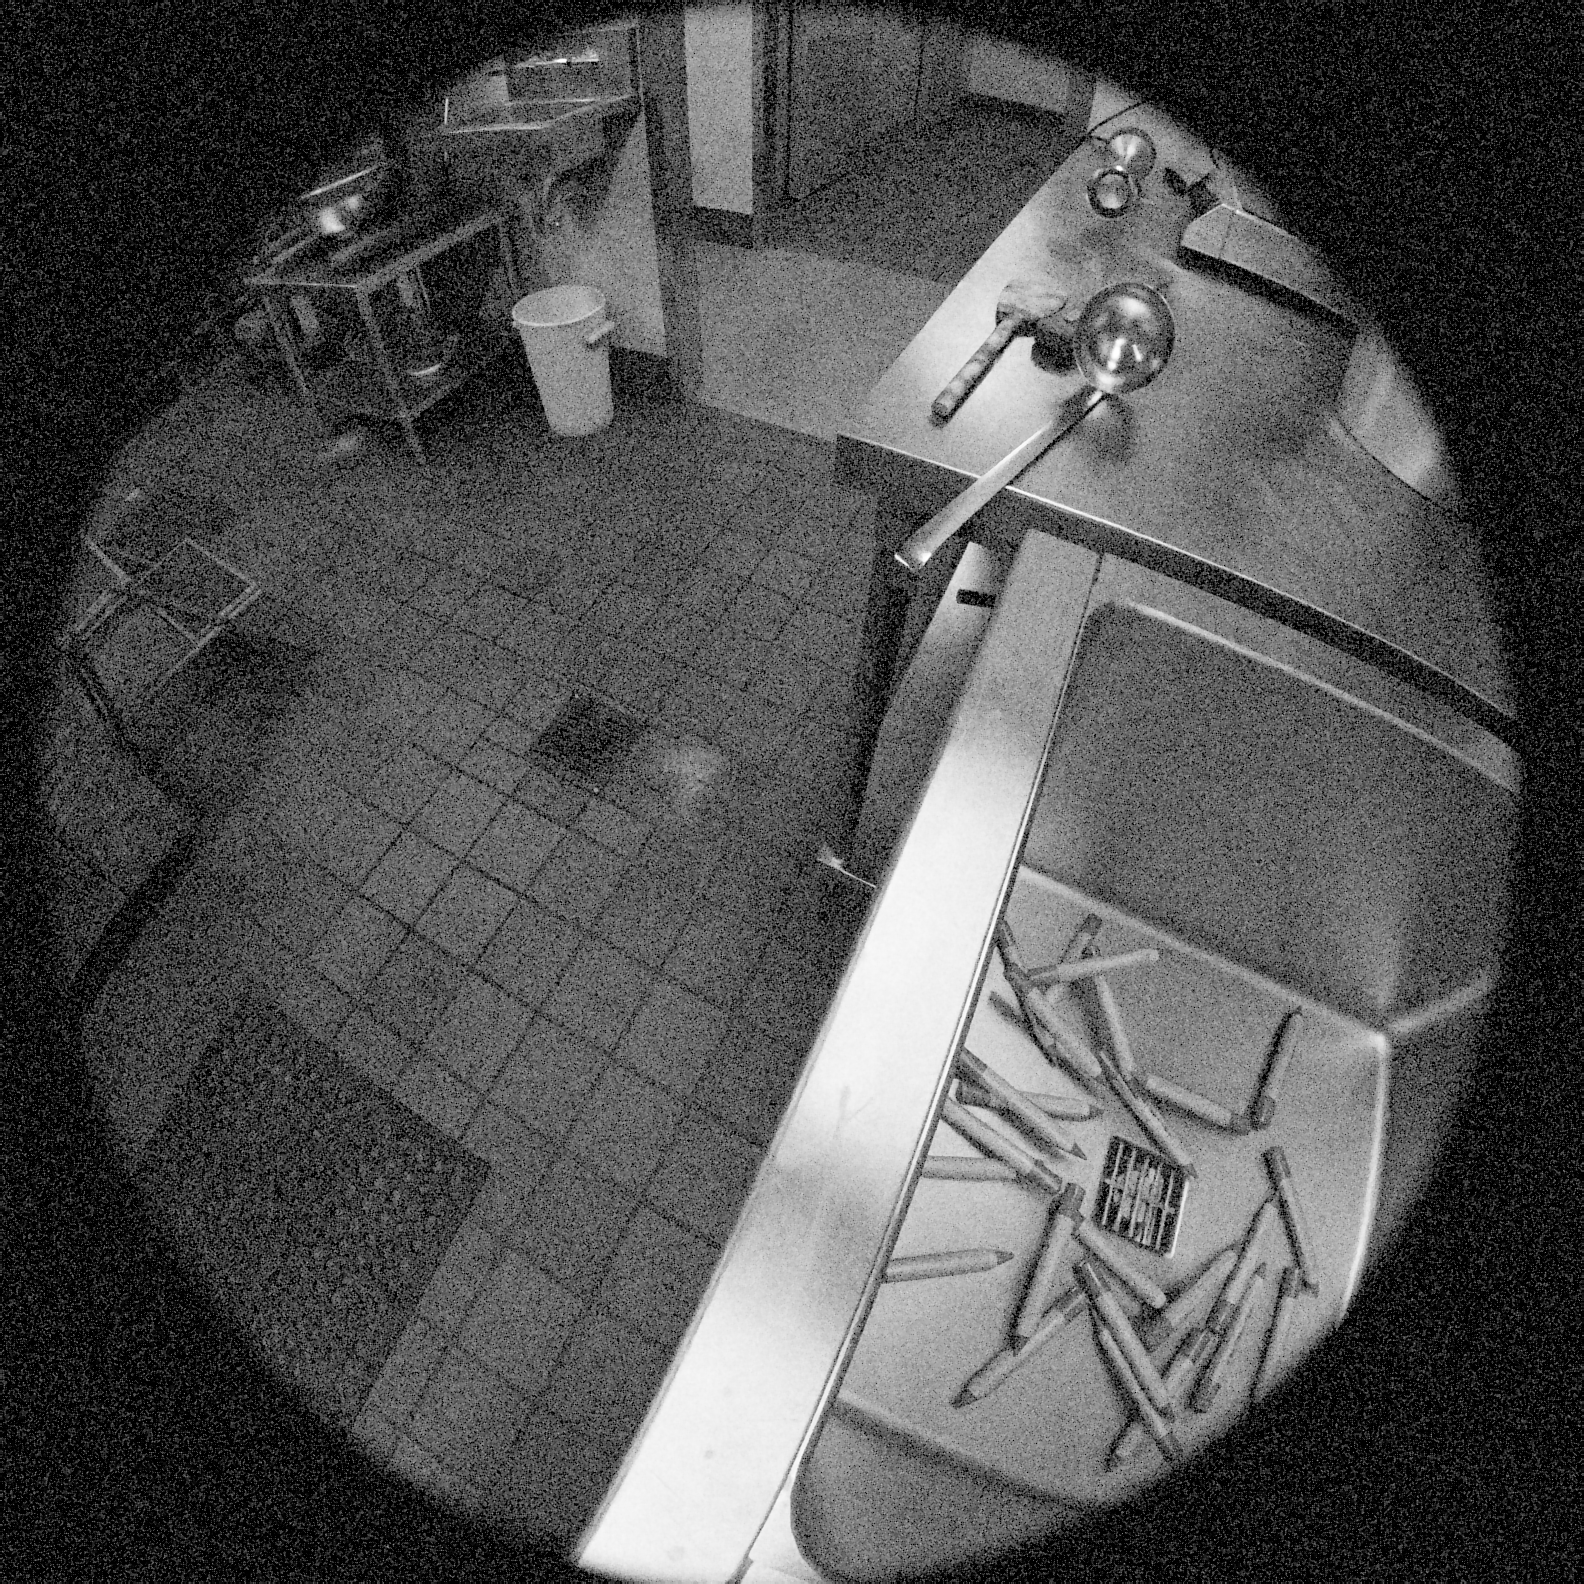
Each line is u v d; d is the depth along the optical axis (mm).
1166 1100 517
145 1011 1108
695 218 2917
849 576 1734
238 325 2082
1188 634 373
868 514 1868
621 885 1275
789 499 1897
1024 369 523
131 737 1228
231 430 2167
